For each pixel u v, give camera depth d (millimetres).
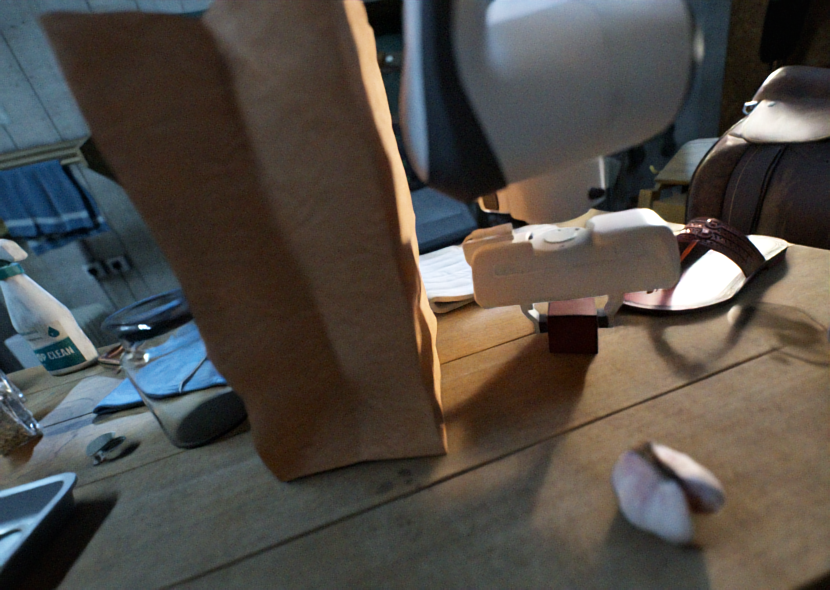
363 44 261
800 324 364
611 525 231
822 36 2076
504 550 231
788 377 308
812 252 489
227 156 224
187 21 203
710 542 212
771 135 648
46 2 1632
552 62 185
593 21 185
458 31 162
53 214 1592
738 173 688
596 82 188
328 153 214
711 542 211
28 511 339
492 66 180
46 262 1969
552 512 247
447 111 184
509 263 376
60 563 293
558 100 190
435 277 648
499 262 376
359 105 214
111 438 415
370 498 287
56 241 1658
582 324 379
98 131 201
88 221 1631
